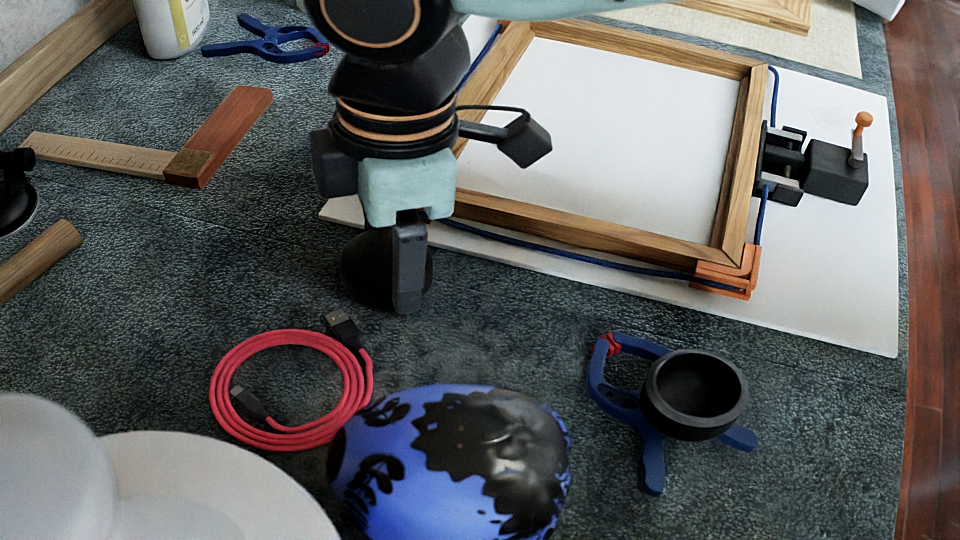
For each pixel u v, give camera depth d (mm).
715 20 818
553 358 514
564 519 438
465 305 539
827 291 556
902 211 629
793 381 508
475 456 344
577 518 439
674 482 456
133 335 506
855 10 876
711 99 705
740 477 459
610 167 632
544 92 695
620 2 320
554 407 489
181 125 655
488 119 665
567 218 563
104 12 726
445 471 340
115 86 694
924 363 1543
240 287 539
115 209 584
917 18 2618
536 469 348
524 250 567
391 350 512
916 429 1431
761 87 692
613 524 437
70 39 693
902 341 534
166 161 607
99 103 676
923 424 1439
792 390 504
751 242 585
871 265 576
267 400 481
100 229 569
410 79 383
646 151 648
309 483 445
